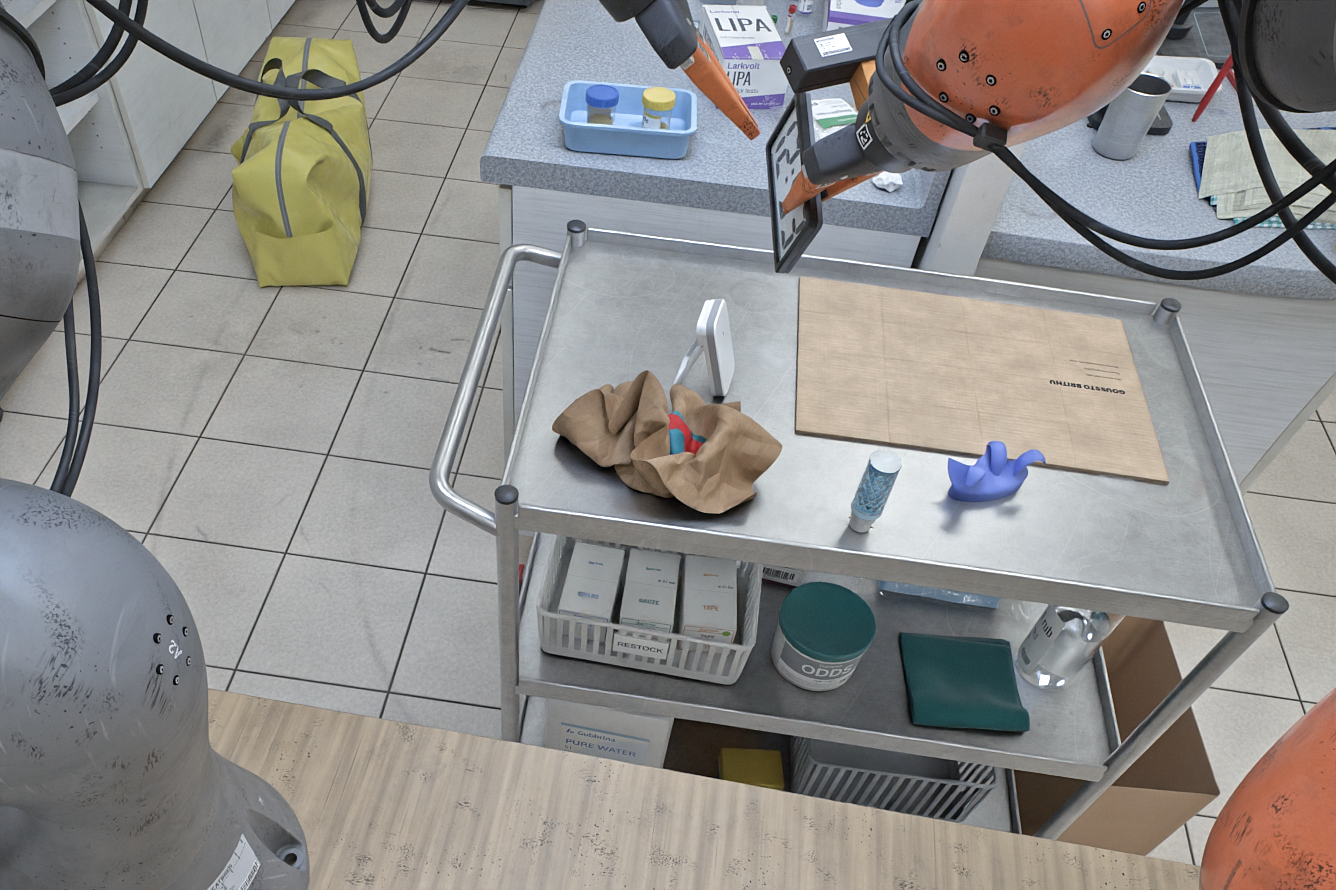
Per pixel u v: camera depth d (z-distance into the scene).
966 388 1.190
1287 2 0.450
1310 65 0.458
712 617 1.309
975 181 1.262
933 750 1.279
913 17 0.626
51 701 0.470
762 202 1.382
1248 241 1.347
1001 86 0.568
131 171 2.638
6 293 0.451
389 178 2.980
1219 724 1.953
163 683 0.520
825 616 1.287
